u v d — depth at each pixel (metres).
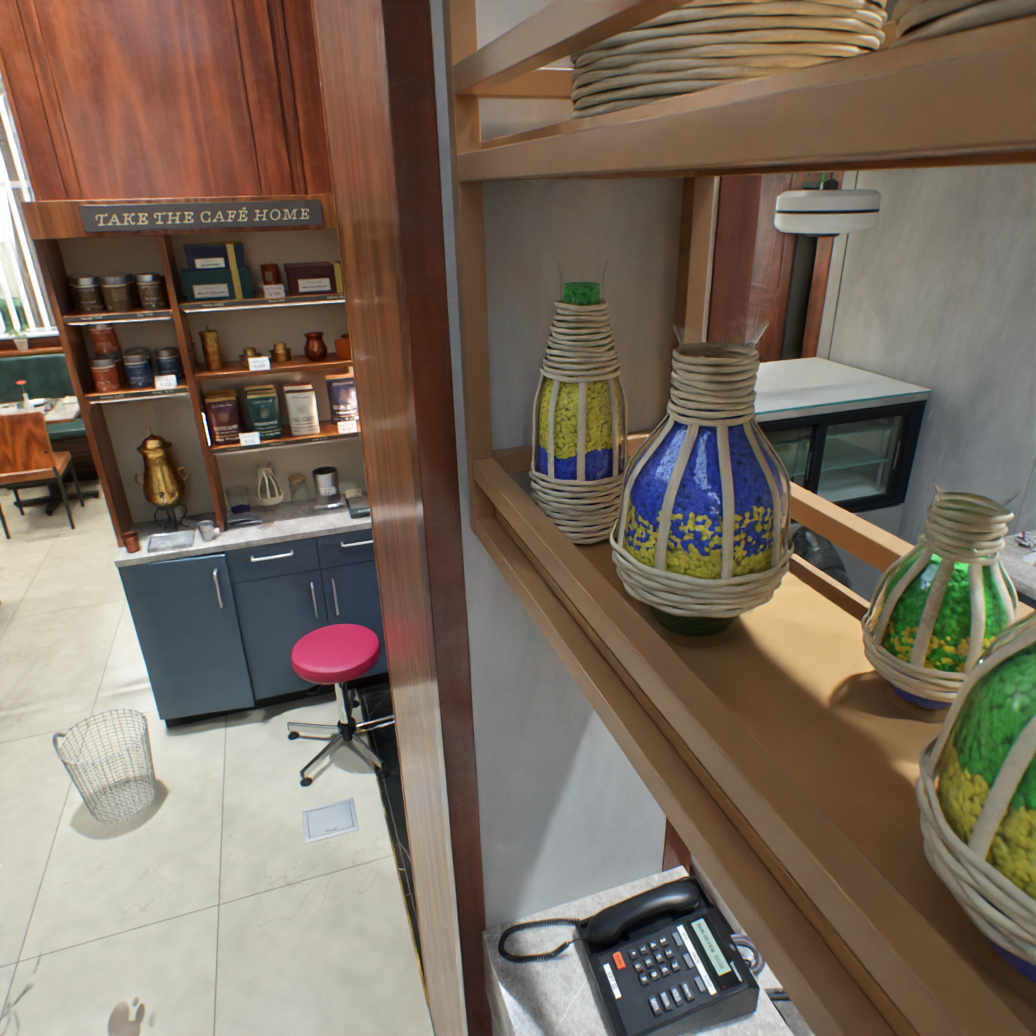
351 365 2.995
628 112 0.425
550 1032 1.031
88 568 4.751
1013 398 3.036
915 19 0.266
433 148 0.706
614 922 1.113
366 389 1.225
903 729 0.492
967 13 0.240
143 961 2.298
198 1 2.601
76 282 2.628
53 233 2.476
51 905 2.487
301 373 3.175
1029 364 2.950
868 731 0.491
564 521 0.740
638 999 1.035
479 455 0.819
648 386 0.888
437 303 0.765
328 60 1.047
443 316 0.772
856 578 3.695
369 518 3.189
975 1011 0.265
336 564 3.189
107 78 2.601
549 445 0.716
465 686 0.972
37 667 3.756
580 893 1.221
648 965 1.068
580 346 0.680
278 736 3.242
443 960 1.499
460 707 0.983
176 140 2.738
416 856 1.739
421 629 1.037
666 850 1.249
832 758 0.468
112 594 4.433
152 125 2.696
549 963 1.123
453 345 0.790
